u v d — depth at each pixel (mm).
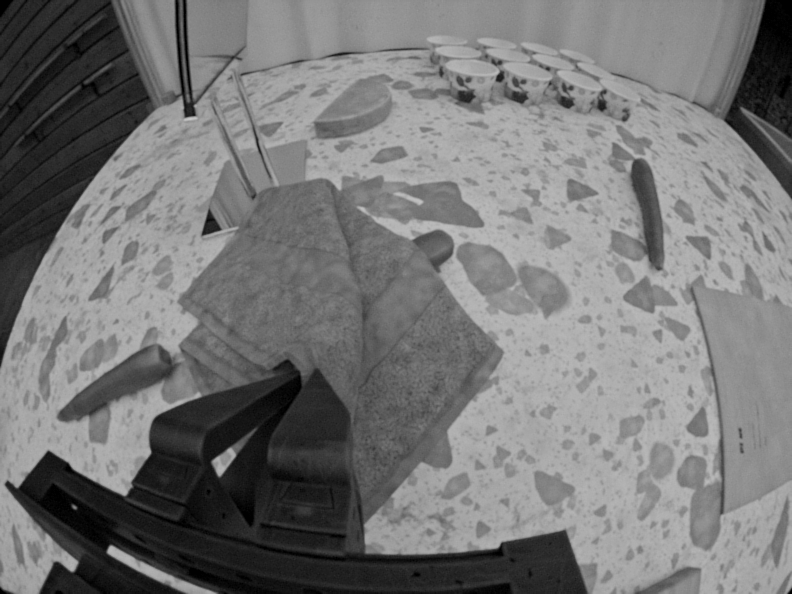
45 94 800
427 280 202
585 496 151
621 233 255
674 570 105
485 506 156
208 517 61
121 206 338
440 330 196
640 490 145
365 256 217
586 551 131
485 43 478
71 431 176
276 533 52
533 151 323
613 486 151
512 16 473
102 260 284
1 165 982
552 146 330
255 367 188
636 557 120
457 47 428
